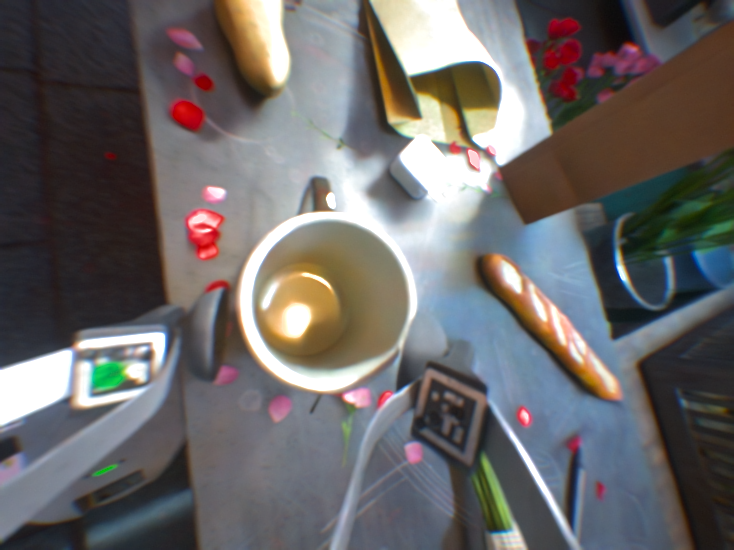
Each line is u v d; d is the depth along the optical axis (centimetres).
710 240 34.1
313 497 19.8
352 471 21.2
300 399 20.7
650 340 45.1
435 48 25.8
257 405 19.5
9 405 6.0
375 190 26.7
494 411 6.4
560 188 29.8
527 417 28.7
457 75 33.2
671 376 38.7
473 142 33.3
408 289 13.3
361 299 19.2
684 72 20.6
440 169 26.6
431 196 29.3
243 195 21.7
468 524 24.3
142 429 61.5
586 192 28.2
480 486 22.9
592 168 26.9
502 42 39.9
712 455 39.1
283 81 21.3
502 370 29.0
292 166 23.7
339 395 21.6
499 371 28.8
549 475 28.9
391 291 14.9
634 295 39.7
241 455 18.6
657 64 55.8
